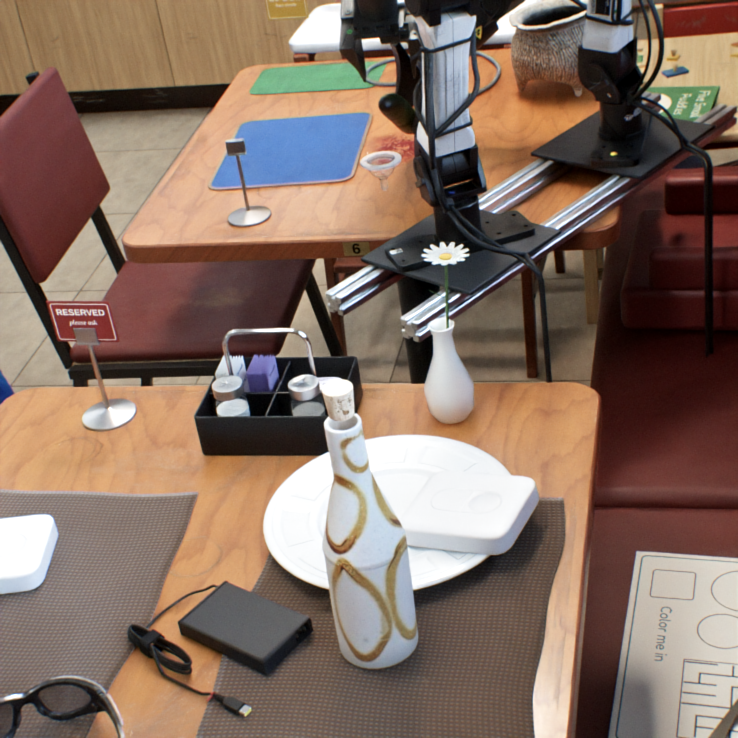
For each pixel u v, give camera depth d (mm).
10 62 4741
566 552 1423
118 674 1363
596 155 2105
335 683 1309
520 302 3374
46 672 1378
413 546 1446
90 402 1795
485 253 1913
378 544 1250
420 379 2616
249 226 2171
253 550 1494
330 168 2310
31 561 1487
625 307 2280
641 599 1776
